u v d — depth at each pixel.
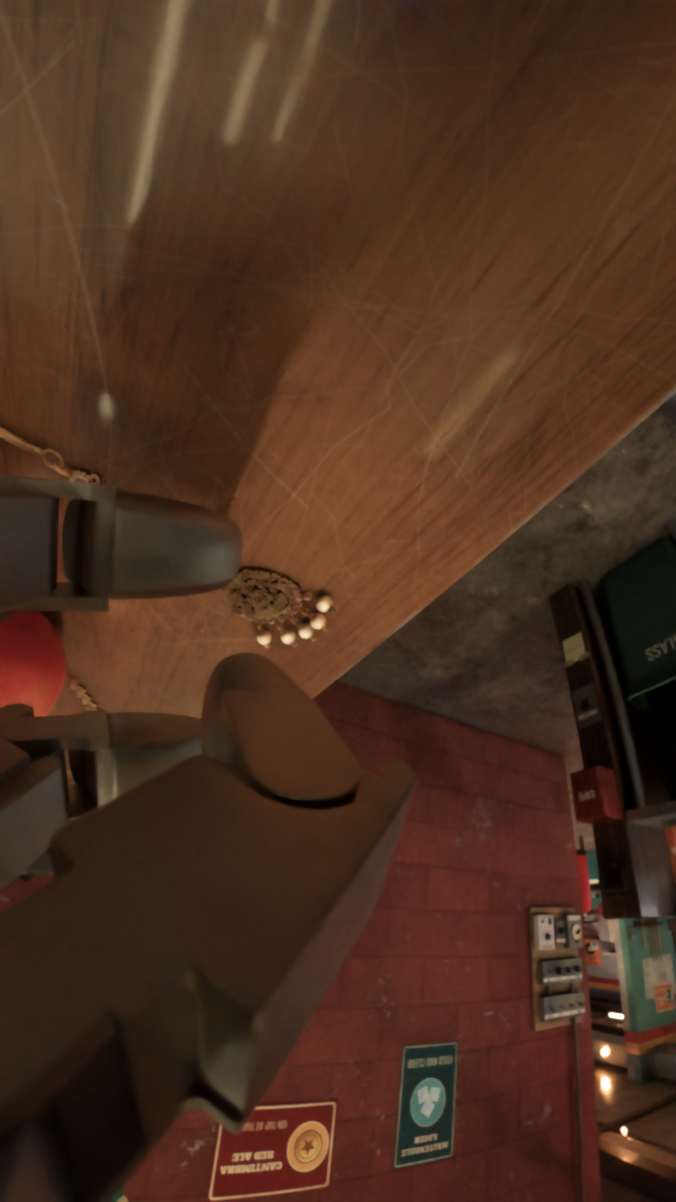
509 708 2.155
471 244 0.058
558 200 0.050
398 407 0.084
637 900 0.791
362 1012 1.382
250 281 0.067
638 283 0.057
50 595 0.073
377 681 2.070
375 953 1.525
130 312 0.072
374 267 0.063
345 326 0.072
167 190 0.055
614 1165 1.744
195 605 0.153
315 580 0.134
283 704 0.064
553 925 1.910
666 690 1.214
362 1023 1.360
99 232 0.060
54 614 0.171
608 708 1.091
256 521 0.116
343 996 1.388
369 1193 1.040
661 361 0.066
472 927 1.760
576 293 0.060
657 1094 2.737
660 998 3.596
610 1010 5.566
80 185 0.054
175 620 0.163
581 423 0.080
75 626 0.177
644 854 0.871
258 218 0.058
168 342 0.077
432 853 1.872
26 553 0.065
